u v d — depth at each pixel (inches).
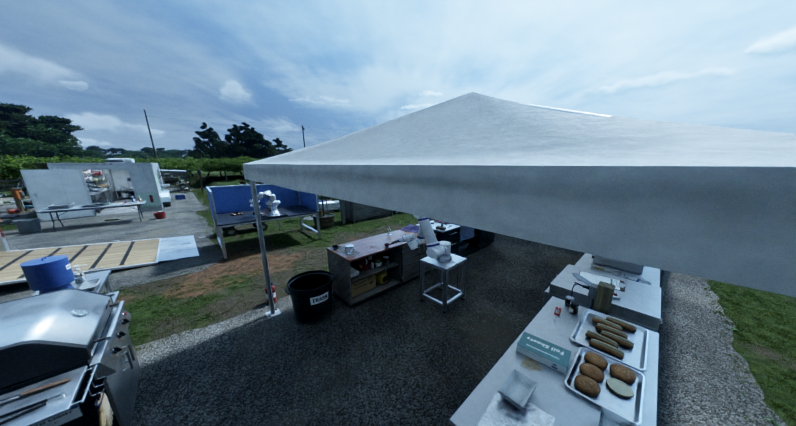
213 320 105.75
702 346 90.30
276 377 77.43
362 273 119.07
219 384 75.00
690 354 86.53
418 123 73.39
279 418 64.97
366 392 72.32
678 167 13.08
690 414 65.88
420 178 27.11
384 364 82.38
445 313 110.34
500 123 39.89
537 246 199.06
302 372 79.27
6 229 252.92
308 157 69.65
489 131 37.28
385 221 285.84
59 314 54.09
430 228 108.77
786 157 11.45
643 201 14.19
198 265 162.72
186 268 158.08
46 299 58.68
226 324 102.97
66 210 246.67
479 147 30.07
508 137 30.70
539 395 43.44
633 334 58.80
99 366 51.29
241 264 164.44
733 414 65.87
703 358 84.75
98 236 227.92
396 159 34.83
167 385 74.68
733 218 11.97
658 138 17.85
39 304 56.60
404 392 72.30
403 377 77.37
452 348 89.47
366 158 44.37
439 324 102.81
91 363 50.88
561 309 68.98
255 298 122.96
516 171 19.31
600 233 15.82
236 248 195.33
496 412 40.48
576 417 39.67
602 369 48.32
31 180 275.92
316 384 74.96
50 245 202.95
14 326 48.95
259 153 1877.04
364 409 67.32
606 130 22.49
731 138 14.81
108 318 65.55
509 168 19.68
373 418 64.94
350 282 109.32
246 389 73.32
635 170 14.31
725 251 12.25
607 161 15.93
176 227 259.76
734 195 11.85
